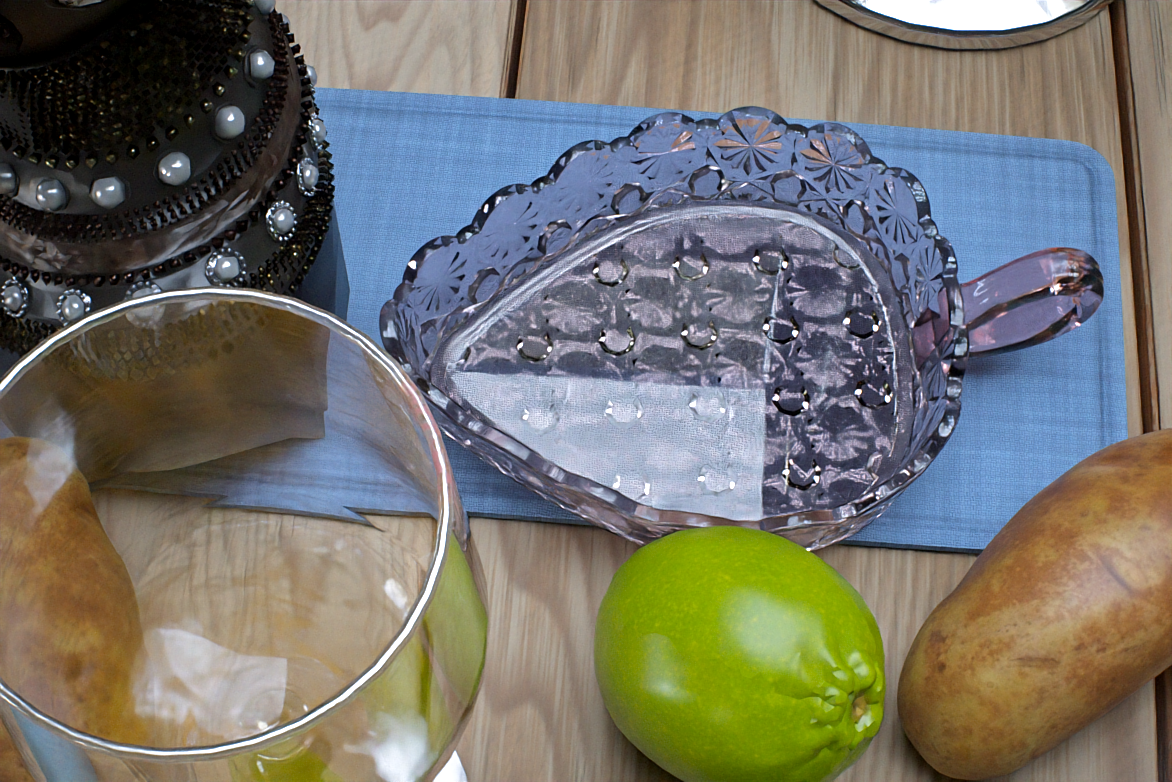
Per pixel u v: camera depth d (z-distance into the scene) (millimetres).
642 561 456
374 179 561
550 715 488
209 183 458
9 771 435
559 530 513
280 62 472
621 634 447
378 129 570
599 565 508
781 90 581
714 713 431
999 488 513
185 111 447
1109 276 544
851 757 443
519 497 513
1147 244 555
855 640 436
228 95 454
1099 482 463
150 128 445
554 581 506
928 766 481
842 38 590
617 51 588
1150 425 533
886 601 502
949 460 517
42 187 452
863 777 480
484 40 590
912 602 502
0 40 389
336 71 585
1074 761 481
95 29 423
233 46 452
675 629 436
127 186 451
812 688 428
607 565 508
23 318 468
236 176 461
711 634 432
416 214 555
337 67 586
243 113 458
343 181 561
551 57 587
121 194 450
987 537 506
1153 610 445
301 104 483
